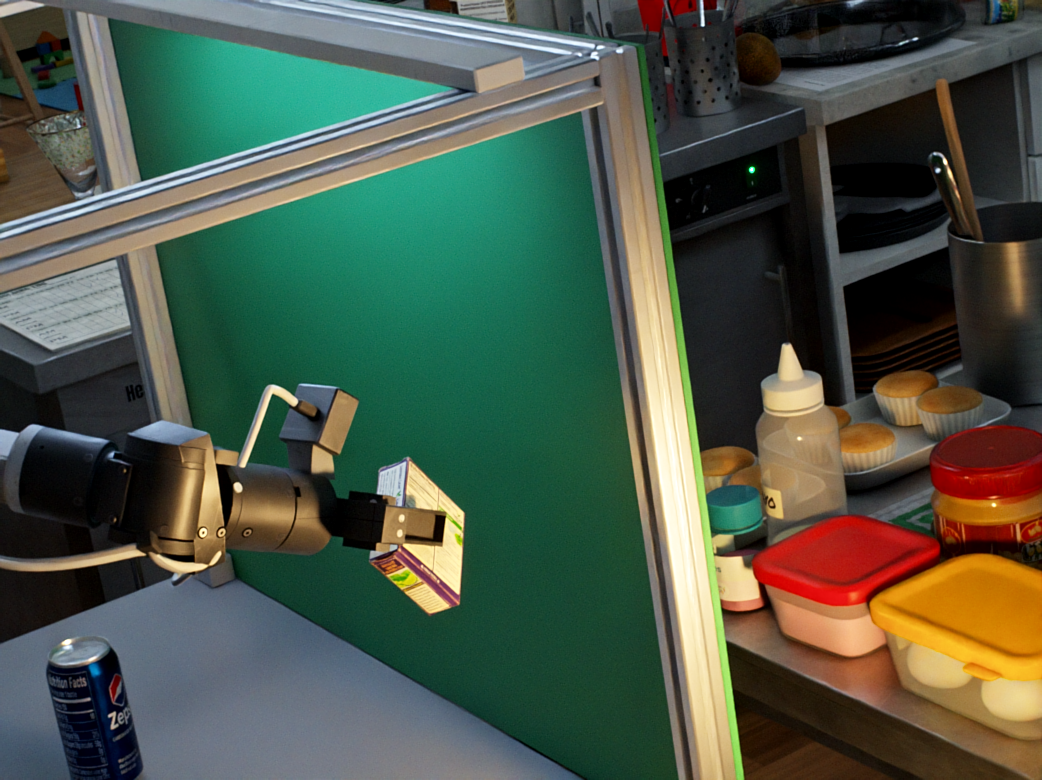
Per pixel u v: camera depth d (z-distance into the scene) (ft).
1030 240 7.570
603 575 6.014
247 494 5.345
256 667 7.339
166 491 5.203
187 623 7.707
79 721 6.636
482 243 5.995
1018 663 5.722
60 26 31.277
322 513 5.495
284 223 6.870
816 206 11.955
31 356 9.803
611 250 5.350
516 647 6.513
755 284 11.884
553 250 5.733
